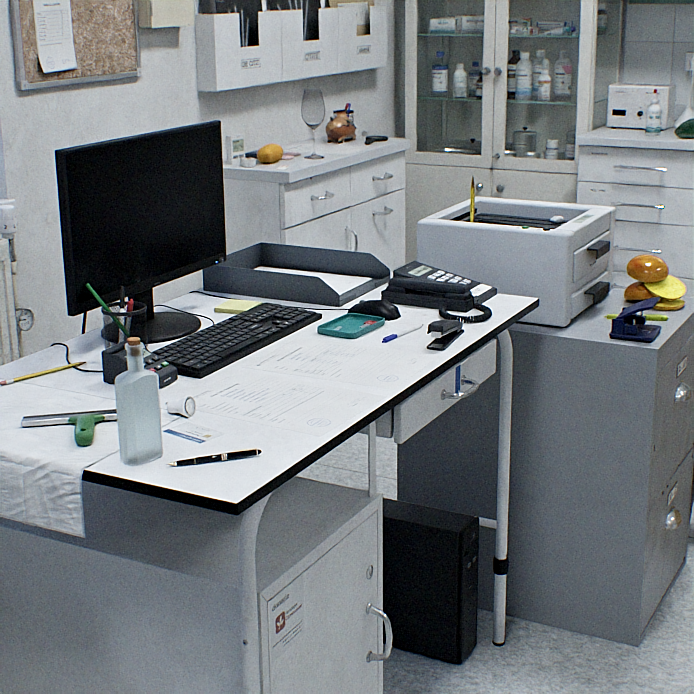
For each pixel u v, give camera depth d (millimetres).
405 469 2957
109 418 1909
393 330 2393
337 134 4446
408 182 5174
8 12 3141
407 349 2270
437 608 2701
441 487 2922
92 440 1814
